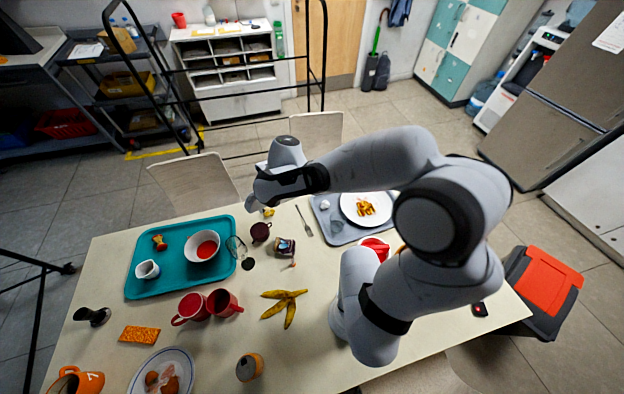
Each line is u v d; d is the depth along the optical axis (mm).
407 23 2702
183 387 682
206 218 1018
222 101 2434
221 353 736
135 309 816
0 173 2187
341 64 2850
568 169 1836
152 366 712
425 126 2627
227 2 2086
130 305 824
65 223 1868
